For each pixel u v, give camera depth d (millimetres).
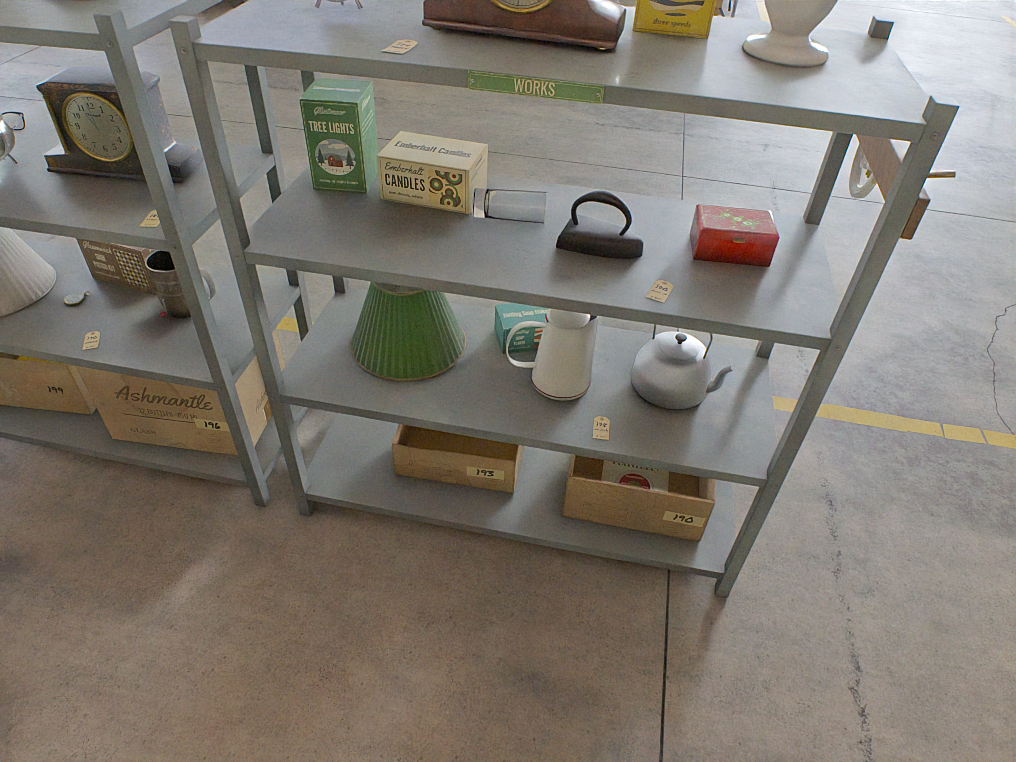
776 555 1848
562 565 1803
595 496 1715
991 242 3135
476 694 1548
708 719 1524
